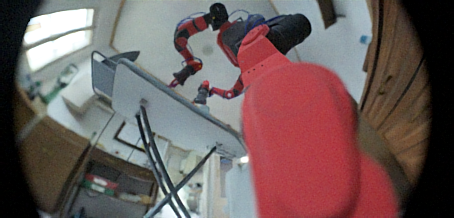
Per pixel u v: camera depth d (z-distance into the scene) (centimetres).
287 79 9.2
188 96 274.9
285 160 5.6
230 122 356.3
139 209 89.5
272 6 131.5
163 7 129.9
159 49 183.6
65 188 37.7
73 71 87.4
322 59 112.6
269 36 28.5
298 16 27.0
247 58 25.7
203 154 430.5
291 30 28.2
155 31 157.6
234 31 45.0
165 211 204.9
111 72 31.1
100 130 100.7
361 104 37.7
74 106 76.3
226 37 48.6
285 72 9.9
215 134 59.7
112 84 35.1
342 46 65.0
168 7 131.2
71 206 36.9
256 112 9.4
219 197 187.8
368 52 22.5
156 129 57.0
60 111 63.5
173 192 31.1
